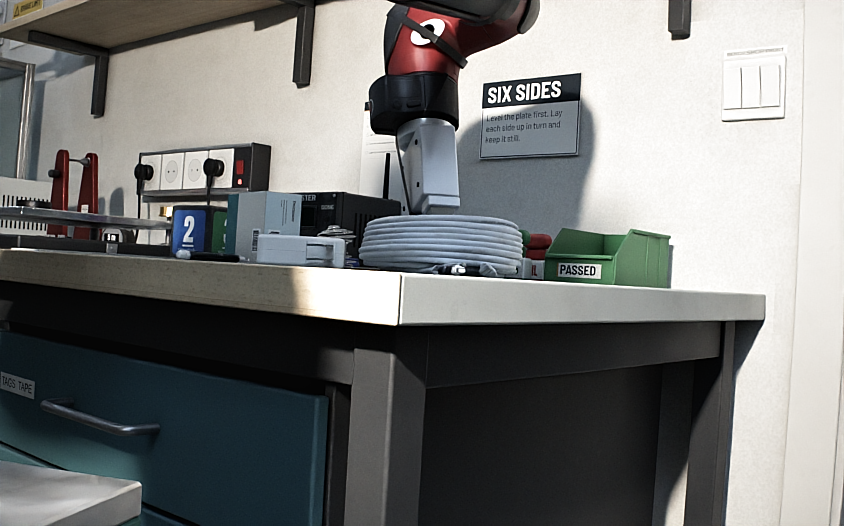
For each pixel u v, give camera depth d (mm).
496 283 642
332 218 1323
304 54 1712
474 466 799
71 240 1241
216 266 675
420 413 625
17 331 1020
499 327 709
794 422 1099
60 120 2393
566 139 1350
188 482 739
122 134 2174
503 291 650
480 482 807
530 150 1391
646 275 1144
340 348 641
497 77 1445
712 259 1196
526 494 871
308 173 1723
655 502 1227
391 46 1027
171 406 760
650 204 1260
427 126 969
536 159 1388
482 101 1456
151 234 2062
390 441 601
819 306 1088
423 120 990
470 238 839
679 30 1211
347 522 619
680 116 1237
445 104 1000
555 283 709
